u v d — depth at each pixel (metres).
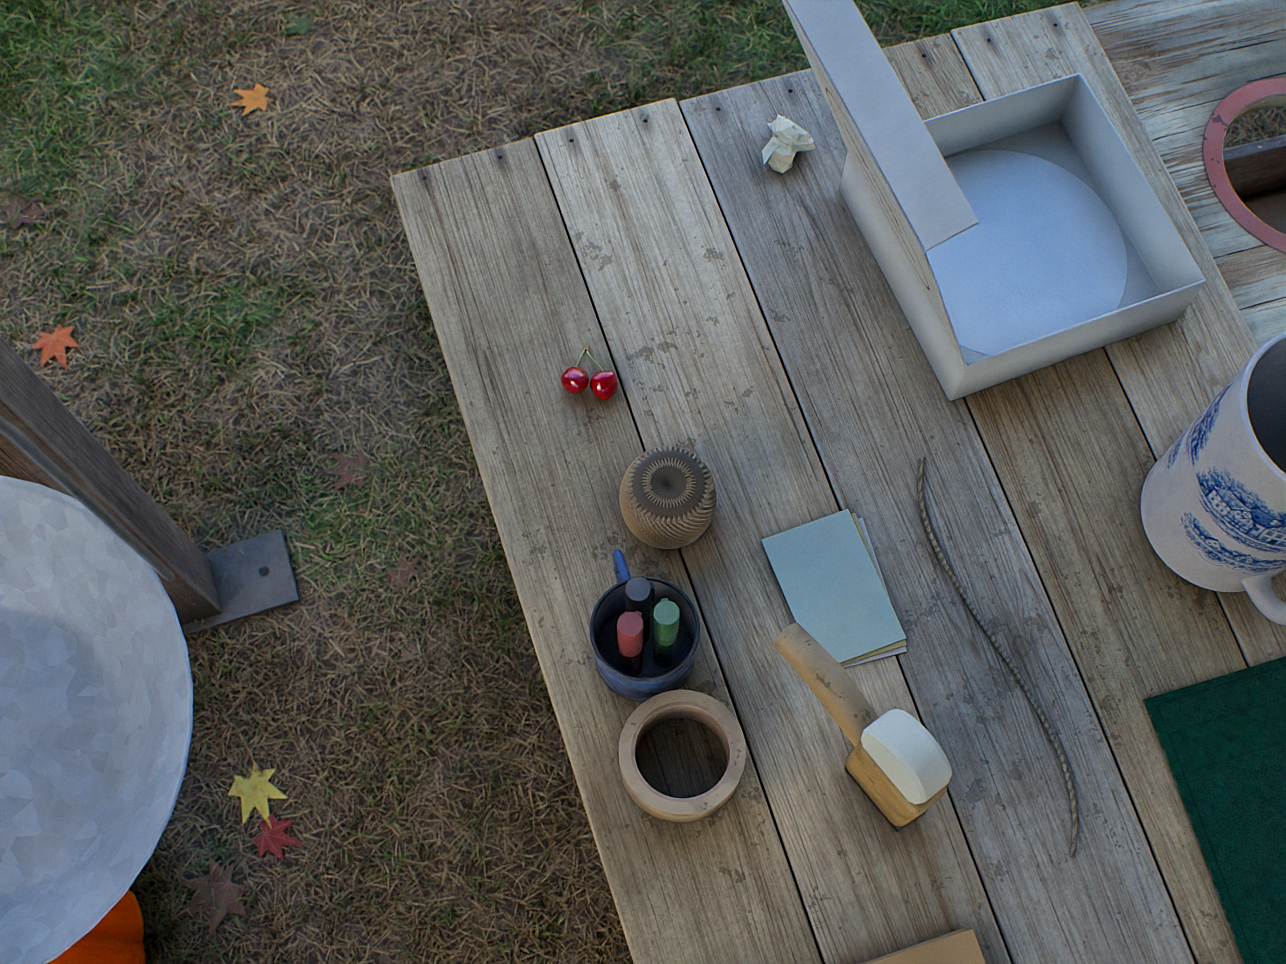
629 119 1.268
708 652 1.130
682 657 1.122
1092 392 1.193
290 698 1.900
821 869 1.083
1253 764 1.101
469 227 1.236
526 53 2.174
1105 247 1.229
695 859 1.085
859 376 1.196
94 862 1.010
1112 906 1.075
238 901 1.822
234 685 1.896
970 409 1.190
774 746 1.109
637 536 1.129
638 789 1.051
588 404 1.189
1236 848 1.082
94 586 1.055
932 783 0.962
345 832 1.844
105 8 2.210
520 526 1.159
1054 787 1.100
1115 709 1.117
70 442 1.413
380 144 2.131
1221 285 1.223
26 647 1.085
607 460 1.175
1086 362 1.201
